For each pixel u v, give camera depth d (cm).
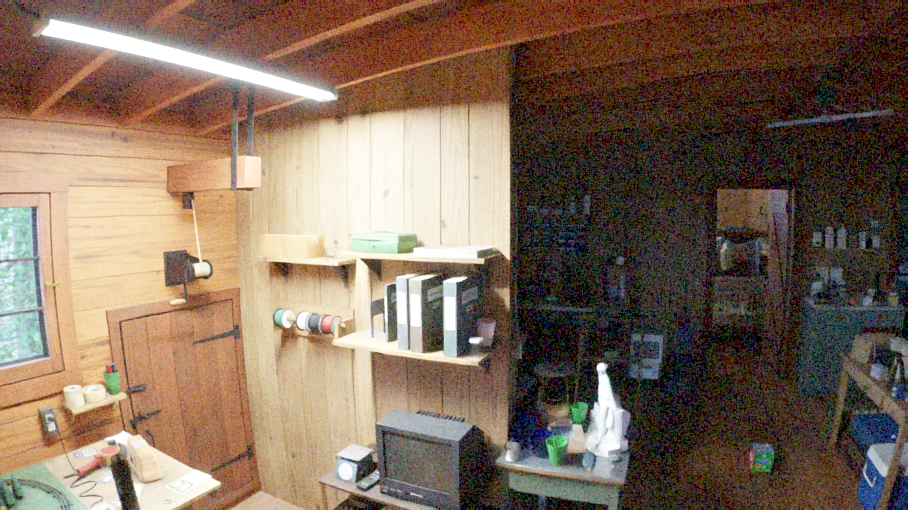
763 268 634.0
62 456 154.9
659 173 487.5
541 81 256.9
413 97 215.8
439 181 213.0
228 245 259.2
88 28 93.8
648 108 322.7
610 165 506.6
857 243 410.2
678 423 373.6
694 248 477.6
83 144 174.0
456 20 173.7
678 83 271.6
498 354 206.8
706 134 432.5
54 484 133.2
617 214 506.7
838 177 415.2
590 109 293.2
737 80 258.0
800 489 250.0
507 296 203.8
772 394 412.4
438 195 213.5
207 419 238.2
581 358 323.3
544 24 161.4
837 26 159.3
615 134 421.6
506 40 167.0
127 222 198.2
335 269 226.9
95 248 182.3
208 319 243.1
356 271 232.2
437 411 219.8
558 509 226.3
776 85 249.1
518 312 503.8
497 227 204.1
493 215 204.4
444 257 189.1
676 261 485.4
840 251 416.2
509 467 182.8
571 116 343.8
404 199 220.3
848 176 410.8
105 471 153.0
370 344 201.2
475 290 200.2
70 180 169.2
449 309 183.3
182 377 224.7
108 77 170.8
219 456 243.6
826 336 386.5
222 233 254.8
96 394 168.5
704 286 475.2
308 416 251.0
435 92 211.6
